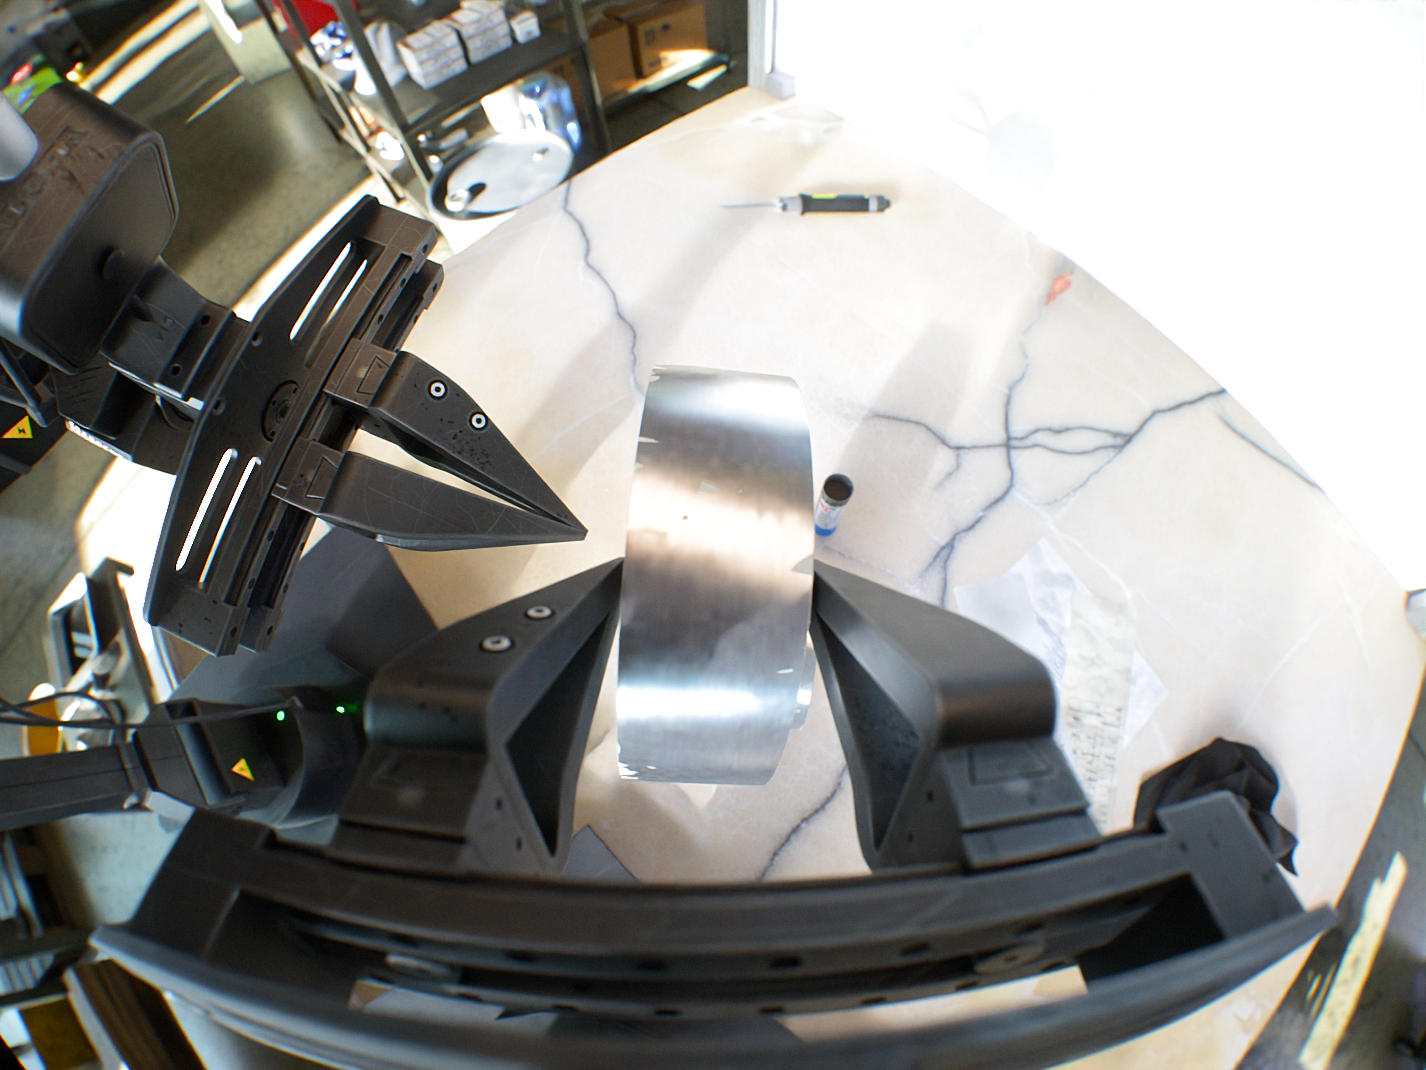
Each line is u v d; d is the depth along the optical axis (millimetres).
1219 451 568
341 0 796
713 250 679
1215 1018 345
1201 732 456
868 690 113
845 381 604
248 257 1982
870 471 565
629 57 1940
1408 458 419
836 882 59
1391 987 829
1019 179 648
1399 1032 747
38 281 51
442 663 74
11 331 51
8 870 903
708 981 64
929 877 59
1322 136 323
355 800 59
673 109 2164
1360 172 312
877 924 51
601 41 1797
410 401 143
